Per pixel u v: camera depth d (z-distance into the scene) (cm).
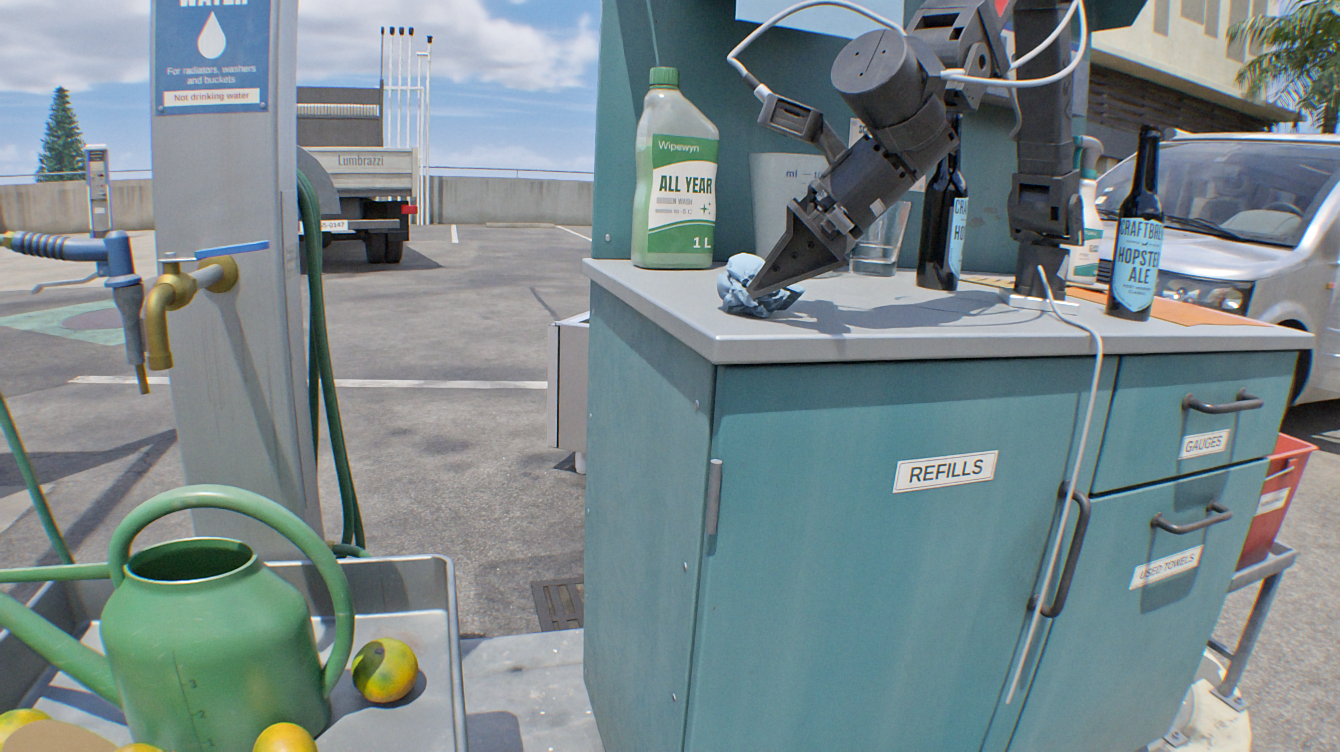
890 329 54.9
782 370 52.4
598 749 106.4
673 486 62.7
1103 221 373.8
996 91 95.3
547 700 117.3
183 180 72.4
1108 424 65.9
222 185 74.0
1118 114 1141.2
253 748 61.3
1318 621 153.5
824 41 94.7
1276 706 123.6
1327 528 209.6
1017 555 66.4
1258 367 73.4
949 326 58.0
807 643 60.9
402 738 69.0
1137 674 83.3
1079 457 60.3
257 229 76.5
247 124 73.0
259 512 61.7
